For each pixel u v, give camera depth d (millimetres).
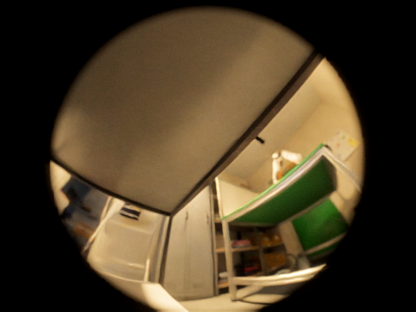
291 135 2401
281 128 2284
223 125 348
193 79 253
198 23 151
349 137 1034
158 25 143
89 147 370
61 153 371
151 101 284
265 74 237
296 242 1373
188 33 169
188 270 718
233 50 201
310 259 985
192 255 849
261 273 929
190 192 595
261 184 2832
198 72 241
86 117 278
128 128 335
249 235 1877
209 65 229
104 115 289
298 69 210
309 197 962
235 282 566
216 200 1666
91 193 2165
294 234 1530
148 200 673
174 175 503
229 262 737
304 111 1947
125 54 180
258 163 3031
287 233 1610
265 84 257
